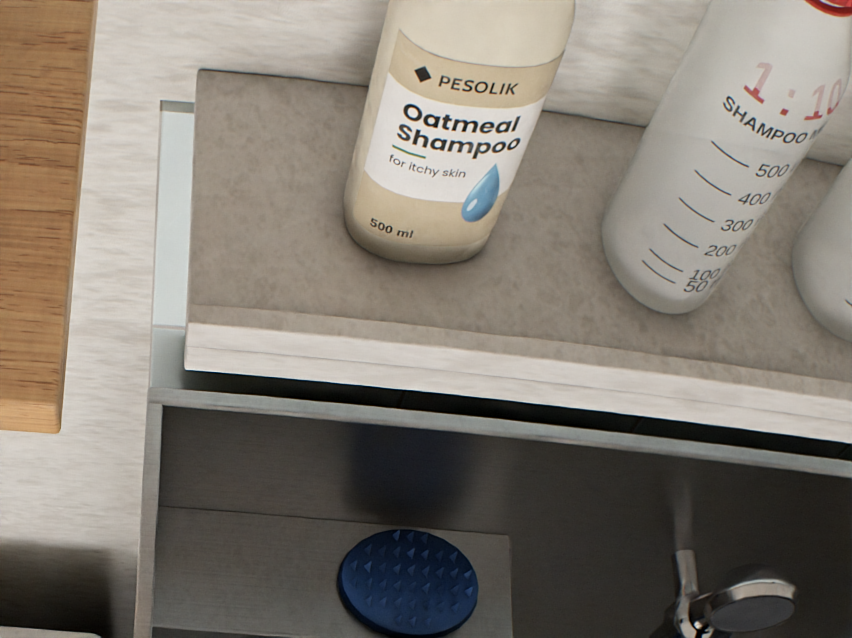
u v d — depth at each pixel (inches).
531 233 22.86
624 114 23.71
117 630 53.55
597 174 23.42
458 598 35.23
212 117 23.40
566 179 23.33
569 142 23.64
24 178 17.59
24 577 48.76
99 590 49.48
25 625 53.75
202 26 22.81
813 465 31.37
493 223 21.73
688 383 21.33
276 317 21.18
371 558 35.52
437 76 18.09
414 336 21.17
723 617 32.23
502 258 22.64
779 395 21.34
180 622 35.28
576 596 40.44
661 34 21.65
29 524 44.19
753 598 30.89
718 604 31.60
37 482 41.11
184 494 35.64
